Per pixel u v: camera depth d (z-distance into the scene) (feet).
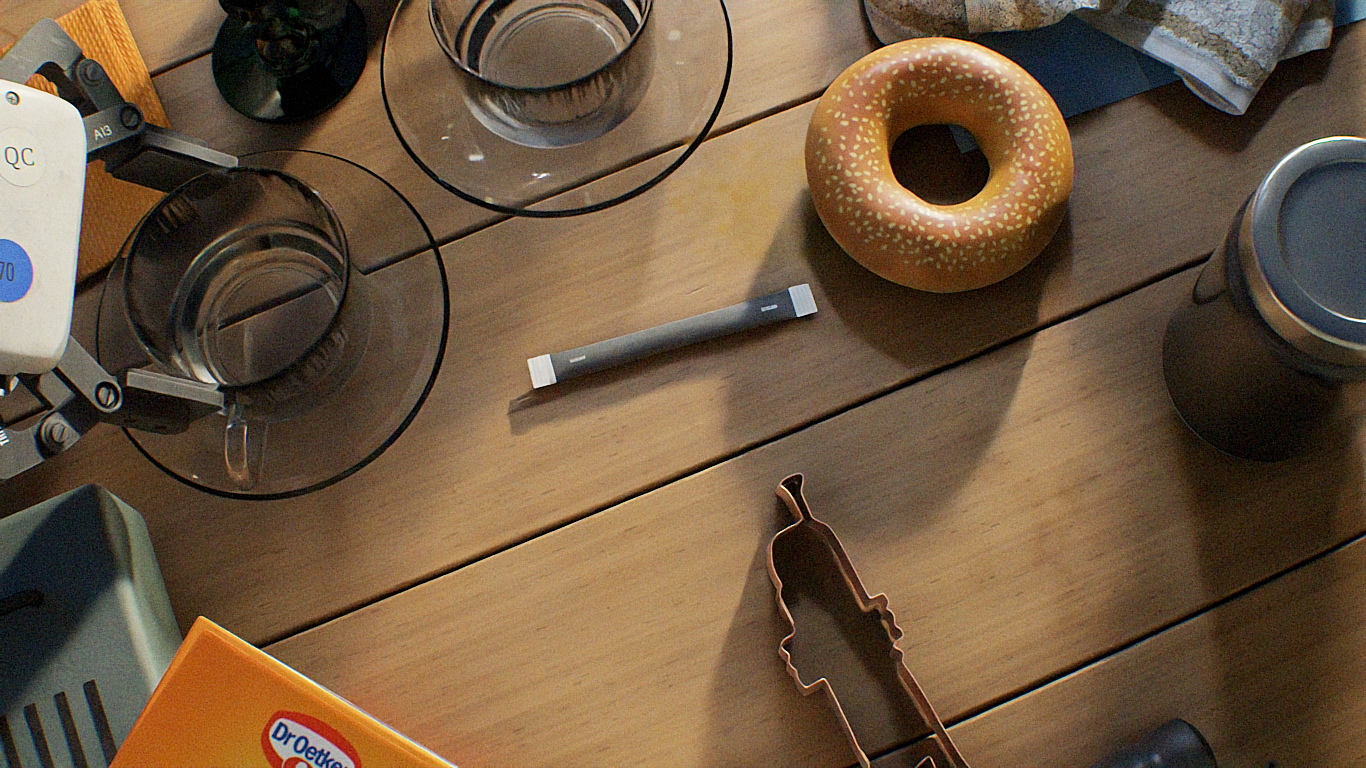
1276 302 1.734
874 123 2.185
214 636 1.535
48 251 1.844
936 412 2.182
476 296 2.254
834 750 2.064
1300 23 2.284
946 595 2.113
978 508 2.143
